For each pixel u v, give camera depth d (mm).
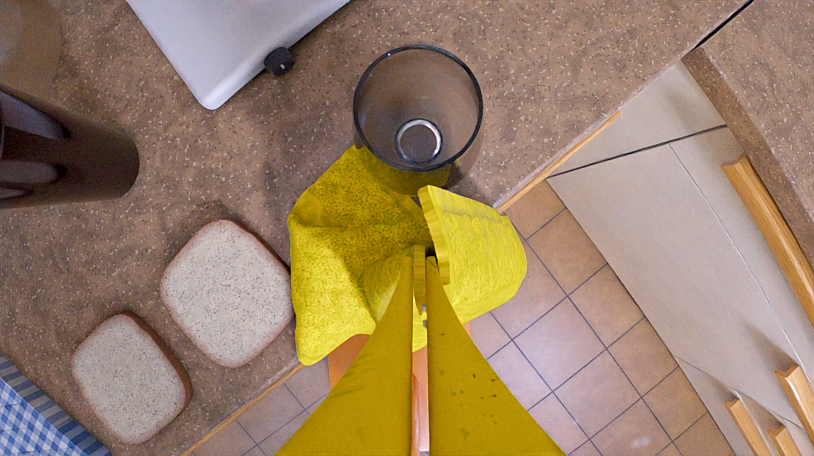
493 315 1239
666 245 736
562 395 1240
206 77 329
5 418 352
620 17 346
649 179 640
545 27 348
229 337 354
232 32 327
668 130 515
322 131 357
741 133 370
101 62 362
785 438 698
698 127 457
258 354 354
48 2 362
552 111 351
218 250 352
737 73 343
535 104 351
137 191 364
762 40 341
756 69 342
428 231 335
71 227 368
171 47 329
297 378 1263
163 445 372
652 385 1230
